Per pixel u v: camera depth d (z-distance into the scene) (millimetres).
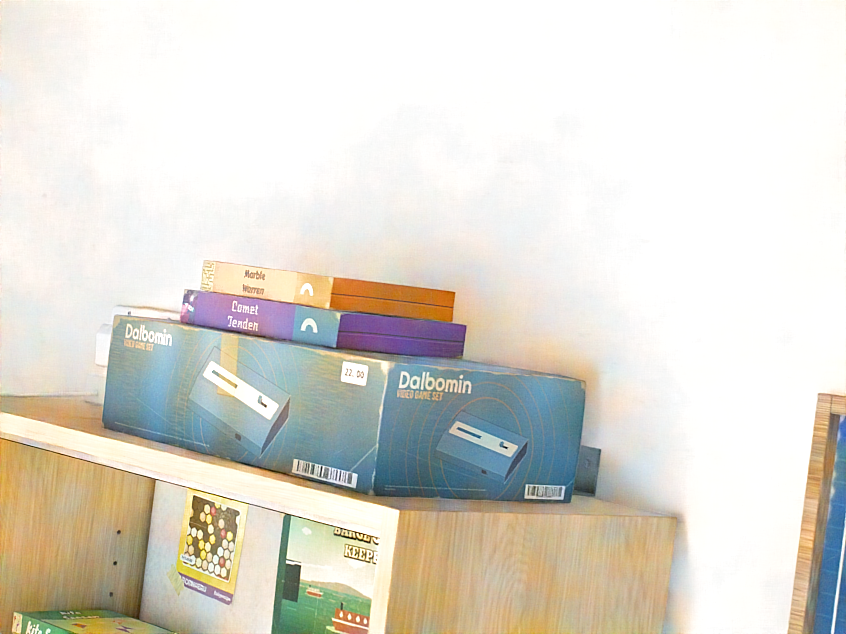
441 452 1579
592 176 1799
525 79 1868
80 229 2375
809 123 1634
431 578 1497
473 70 1919
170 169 2256
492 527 1534
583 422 1784
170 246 2245
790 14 1656
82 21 2407
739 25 1693
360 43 2040
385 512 1481
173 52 2269
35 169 2455
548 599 1581
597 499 1765
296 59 2111
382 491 1544
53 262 2411
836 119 1615
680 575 1692
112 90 2350
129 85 2326
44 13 2468
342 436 1568
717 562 1666
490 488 1614
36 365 2420
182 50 2257
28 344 2436
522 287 1850
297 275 1675
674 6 1746
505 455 1621
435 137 1950
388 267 1983
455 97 1934
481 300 1887
